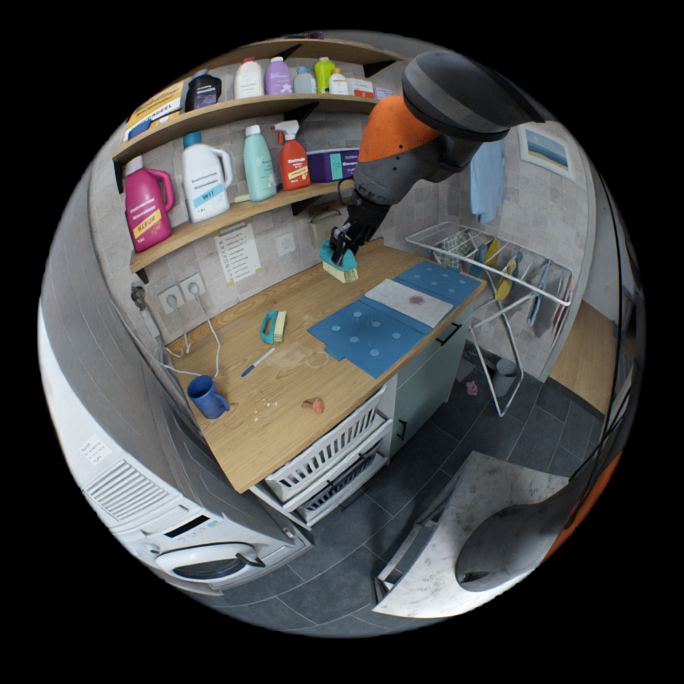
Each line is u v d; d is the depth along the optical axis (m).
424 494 1.189
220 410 0.639
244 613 0.514
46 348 0.109
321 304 1.007
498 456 1.264
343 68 0.687
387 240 1.438
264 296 1.050
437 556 0.329
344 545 1.013
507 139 0.956
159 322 0.784
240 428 0.616
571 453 1.077
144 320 0.678
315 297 1.050
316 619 0.580
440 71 0.114
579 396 1.392
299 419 0.630
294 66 0.567
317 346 0.829
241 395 0.701
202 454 0.772
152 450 0.369
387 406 1.011
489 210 1.071
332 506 1.094
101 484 0.207
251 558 0.583
